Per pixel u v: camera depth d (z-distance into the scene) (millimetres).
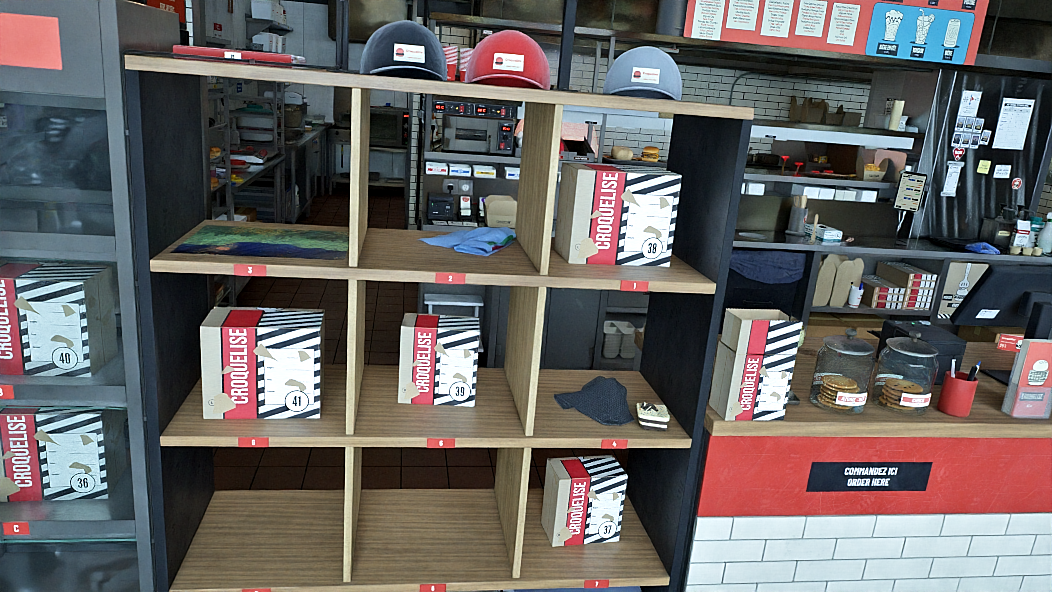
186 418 1697
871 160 5206
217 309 1765
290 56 1507
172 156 1626
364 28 9380
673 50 5875
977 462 1959
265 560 1847
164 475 1653
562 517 1982
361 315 1834
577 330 4152
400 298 5693
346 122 10030
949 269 4411
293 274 1552
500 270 1654
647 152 4406
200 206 1866
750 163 6794
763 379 1795
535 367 1706
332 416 1767
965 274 4435
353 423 1680
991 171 4659
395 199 10059
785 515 1928
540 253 1646
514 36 1587
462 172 4187
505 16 5604
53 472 1744
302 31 9962
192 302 1826
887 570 2022
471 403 1882
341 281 6010
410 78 1567
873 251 4277
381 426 1738
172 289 1661
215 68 1419
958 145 4575
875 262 4710
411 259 1683
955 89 4469
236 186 4562
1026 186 4725
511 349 2012
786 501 1904
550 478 2026
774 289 4299
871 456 1903
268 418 1730
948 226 4724
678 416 1900
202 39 3655
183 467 1801
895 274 4515
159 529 1670
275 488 3021
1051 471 2004
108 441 1781
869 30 4299
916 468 1935
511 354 2009
